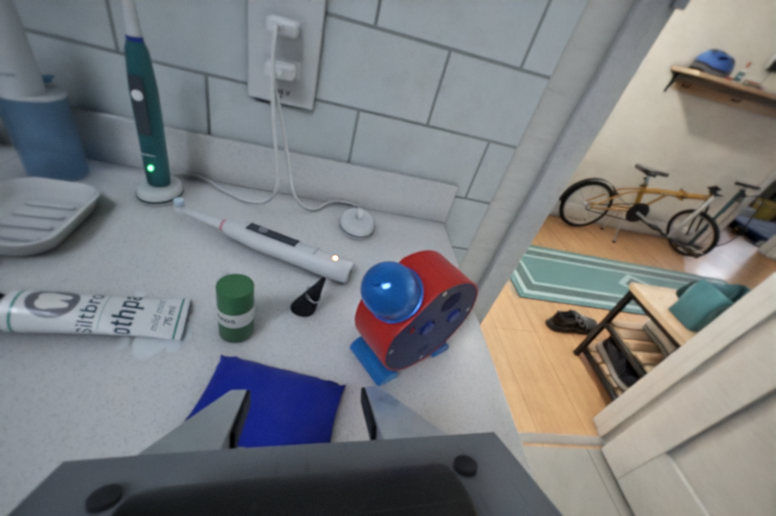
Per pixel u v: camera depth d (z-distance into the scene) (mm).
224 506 54
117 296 304
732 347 984
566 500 1119
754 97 2505
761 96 2474
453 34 430
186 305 329
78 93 446
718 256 3217
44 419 236
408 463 88
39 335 280
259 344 323
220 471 81
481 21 423
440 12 415
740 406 909
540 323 1803
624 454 1195
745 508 877
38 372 258
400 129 500
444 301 289
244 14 405
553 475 1174
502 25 427
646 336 1499
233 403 142
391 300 248
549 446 1257
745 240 3805
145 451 108
